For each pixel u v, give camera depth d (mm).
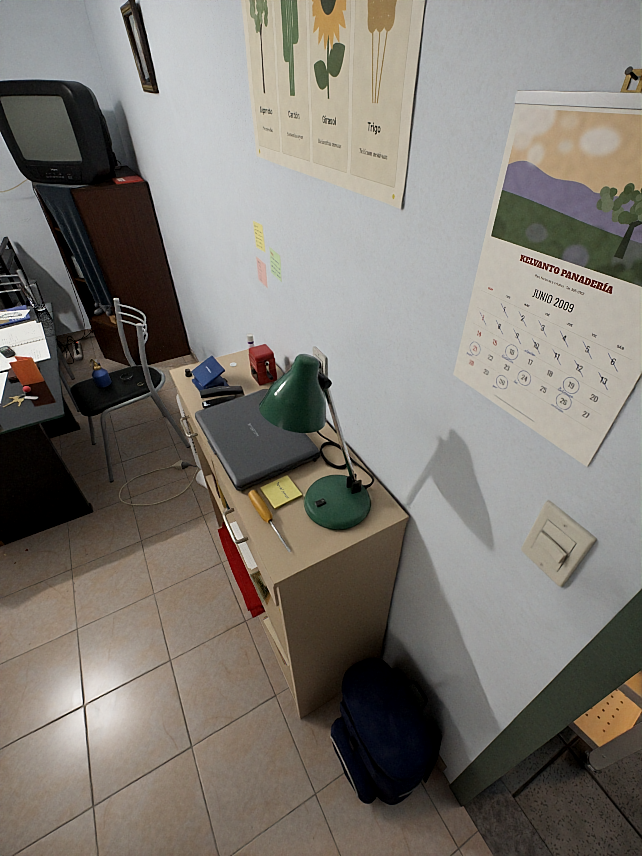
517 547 676
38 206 2949
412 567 1044
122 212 2593
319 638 1112
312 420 694
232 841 1217
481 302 573
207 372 1311
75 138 2332
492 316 564
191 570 1889
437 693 1165
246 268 1433
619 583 528
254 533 915
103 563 1921
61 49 2577
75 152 2382
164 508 2163
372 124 649
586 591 579
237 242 1428
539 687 745
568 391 500
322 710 1466
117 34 2006
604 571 542
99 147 2408
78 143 2330
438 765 1334
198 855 1196
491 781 1025
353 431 1091
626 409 450
